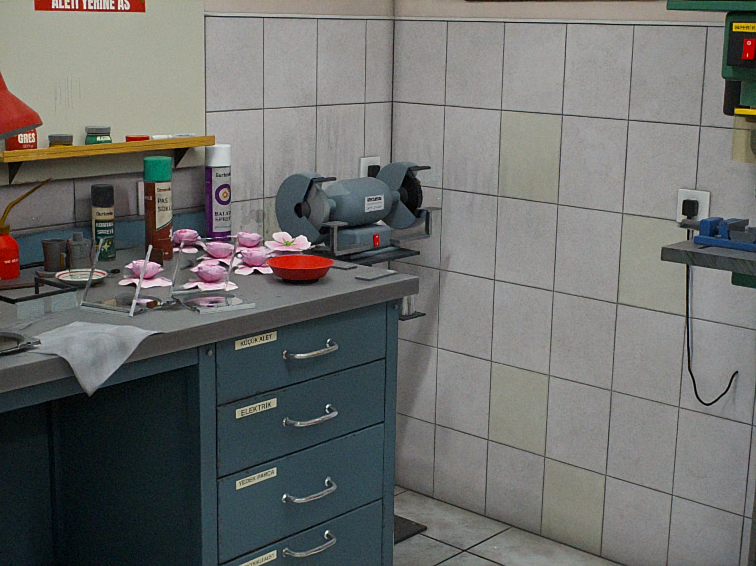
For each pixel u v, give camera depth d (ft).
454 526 11.468
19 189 8.812
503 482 11.495
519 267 10.999
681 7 8.173
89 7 8.883
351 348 8.542
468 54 11.033
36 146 8.491
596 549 10.880
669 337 10.064
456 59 11.134
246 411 7.859
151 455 8.074
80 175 9.060
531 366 11.072
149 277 8.335
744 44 7.860
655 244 10.026
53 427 8.763
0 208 8.720
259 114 10.463
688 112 9.649
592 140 10.286
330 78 11.046
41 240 8.962
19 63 8.528
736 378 9.707
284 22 10.512
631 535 10.605
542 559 10.792
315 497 8.282
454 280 11.538
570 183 10.498
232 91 10.192
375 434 8.895
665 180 9.876
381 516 9.102
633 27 9.869
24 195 8.568
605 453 10.665
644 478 10.430
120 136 9.277
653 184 9.956
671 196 9.861
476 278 11.354
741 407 9.714
